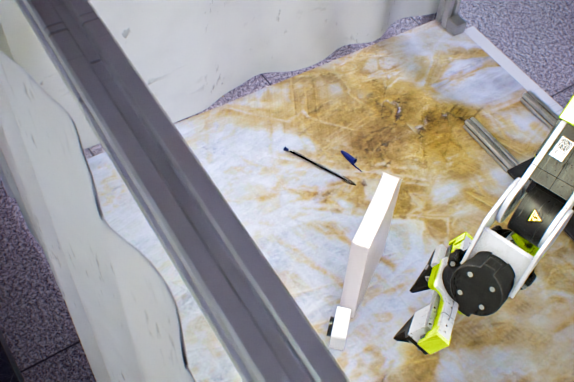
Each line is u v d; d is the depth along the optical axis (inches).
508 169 50.90
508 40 103.36
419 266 46.35
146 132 14.46
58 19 15.88
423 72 56.66
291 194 49.24
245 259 12.54
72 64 15.10
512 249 32.58
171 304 12.42
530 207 32.50
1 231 81.18
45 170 17.96
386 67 56.81
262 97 54.37
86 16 15.98
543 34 104.43
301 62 55.78
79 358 72.87
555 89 98.02
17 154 23.71
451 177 50.69
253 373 11.48
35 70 43.89
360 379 41.77
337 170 50.62
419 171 50.88
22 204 42.71
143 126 14.55
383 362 42.43
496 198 49.79
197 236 12.77
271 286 12.25
